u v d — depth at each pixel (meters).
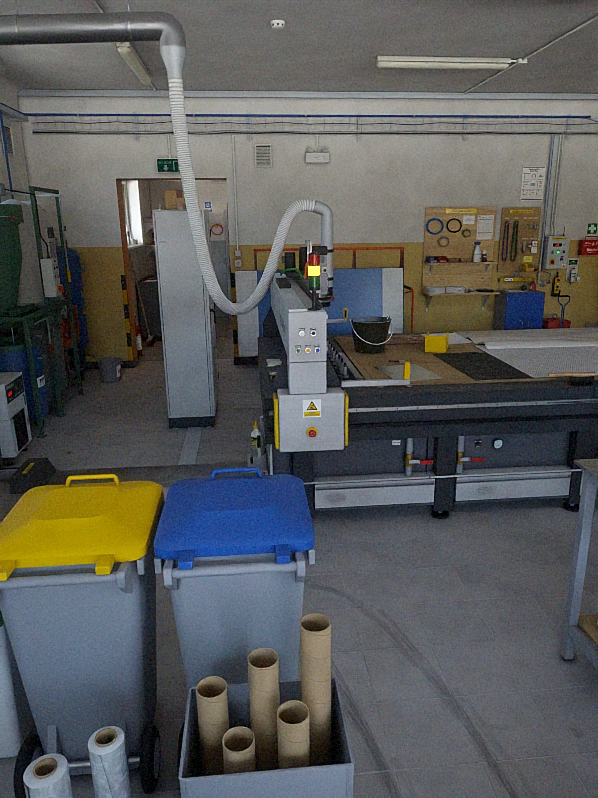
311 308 3.201
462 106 7.368
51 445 5.189
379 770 2.102
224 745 1.533
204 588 1.857
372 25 4.708
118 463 4.788
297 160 7.366
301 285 4.212
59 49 5.270
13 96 6.761
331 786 1.496
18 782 1.907
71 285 7.117
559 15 4.521
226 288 11.704
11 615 1.826
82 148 7.107
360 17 4.517
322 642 1.577
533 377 3.785
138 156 7.188
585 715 2.324
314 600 3.042
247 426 5.612
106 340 7.765
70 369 7.146
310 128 7.278
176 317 5.299
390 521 3.825
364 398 3.541
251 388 6.873
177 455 4.938
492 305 8.112
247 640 1.941
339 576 3.244
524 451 3.846
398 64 5.624
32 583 1.707
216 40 5.056
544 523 3.780
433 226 7.728
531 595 3.065
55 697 1.948
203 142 7.211
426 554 3.447
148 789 1.954
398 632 2.800
